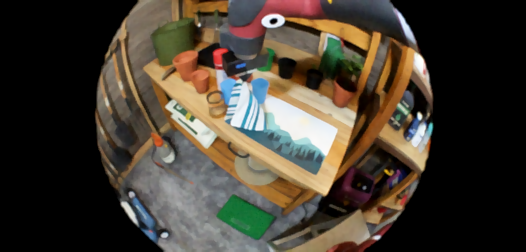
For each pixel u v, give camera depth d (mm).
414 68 237
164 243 655
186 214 1020
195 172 1327
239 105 521
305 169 522
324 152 569
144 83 1165
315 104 747
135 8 504
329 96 796
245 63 391
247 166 1177
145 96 1237
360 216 443
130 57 864
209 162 1417
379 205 658
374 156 1038
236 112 537
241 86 511
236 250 845
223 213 1064
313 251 361
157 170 1262
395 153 445
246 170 1154
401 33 92
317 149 578
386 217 720
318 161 543
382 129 485
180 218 974
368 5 118
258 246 894
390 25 105
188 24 832
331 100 776
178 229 881
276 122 659
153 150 1402
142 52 977
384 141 461
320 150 575
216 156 1222
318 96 789
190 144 1530
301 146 586
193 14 1112
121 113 985
